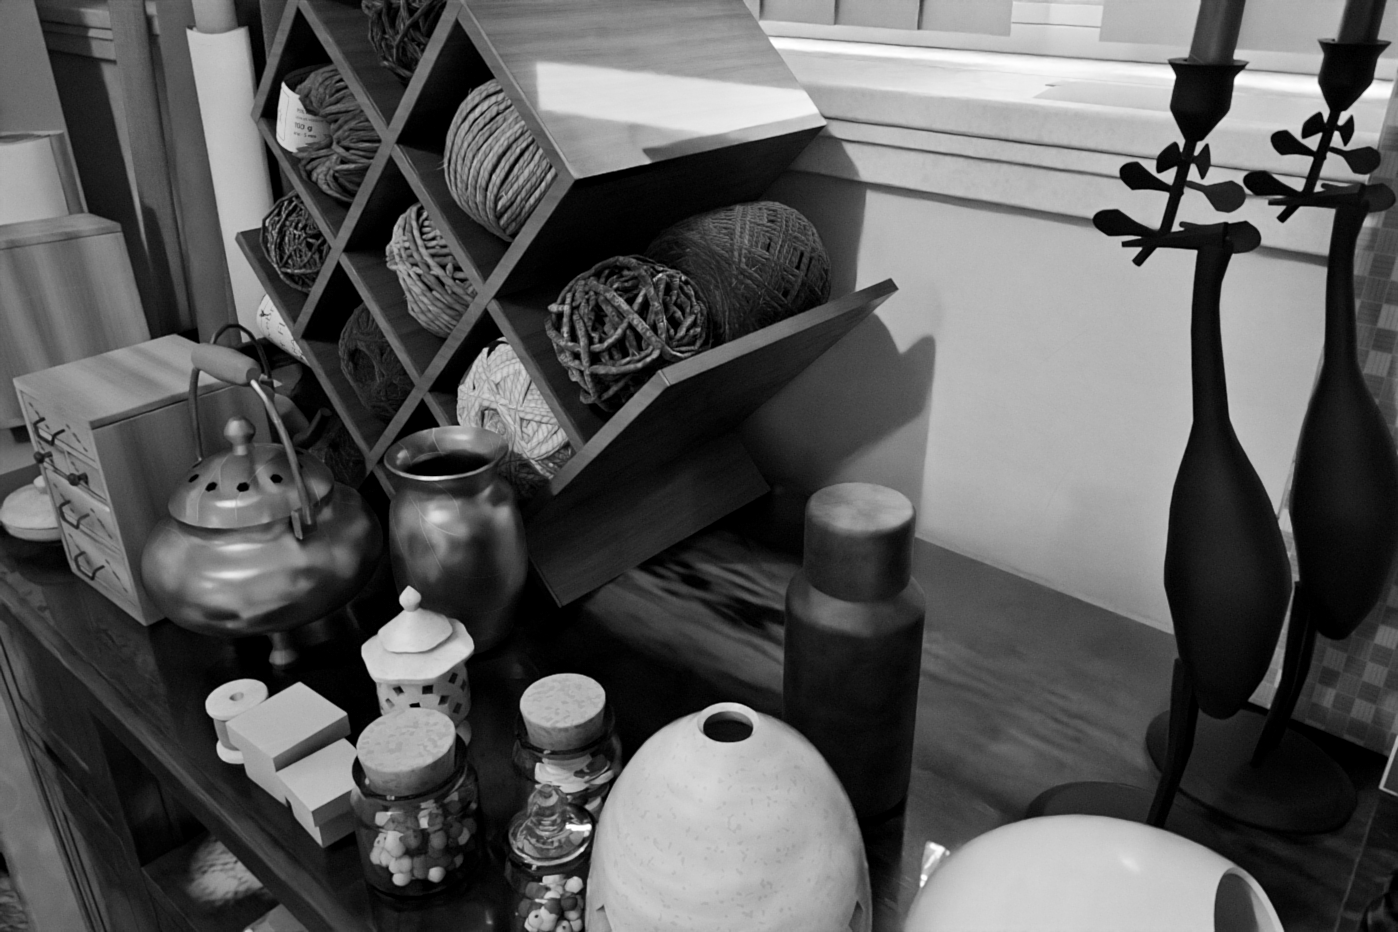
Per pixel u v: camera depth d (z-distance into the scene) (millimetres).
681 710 594
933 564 726
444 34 561
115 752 777
